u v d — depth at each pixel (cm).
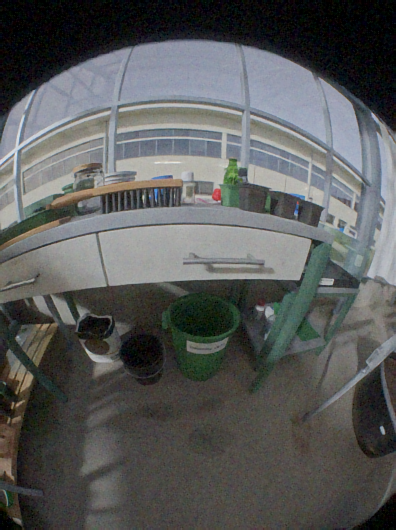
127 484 45.4
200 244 31.8
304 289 44.4
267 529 22.1
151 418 75.0
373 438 32.9
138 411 77.4
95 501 33.1
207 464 56.8
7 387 43.0
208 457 59.7
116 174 46.6
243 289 108.7
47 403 69.2
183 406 81.5
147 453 60.0
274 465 52.3
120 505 35.1
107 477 46.1
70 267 29.8
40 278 29.3
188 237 30.6
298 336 100.2
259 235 31.6
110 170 60.8
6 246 22.8
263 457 56.9
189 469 54.8
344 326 131.5
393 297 180.1
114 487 42.6
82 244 27.5
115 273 32.9
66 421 64.4
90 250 28.7
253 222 29.3
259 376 75.8
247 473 51.3
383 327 127.9
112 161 57.6
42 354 75.8
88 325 96.3
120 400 81.2
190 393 87.7
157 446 63.4
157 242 30.4
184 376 96.4
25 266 26.3
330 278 59.1
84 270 31.0
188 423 74.0
